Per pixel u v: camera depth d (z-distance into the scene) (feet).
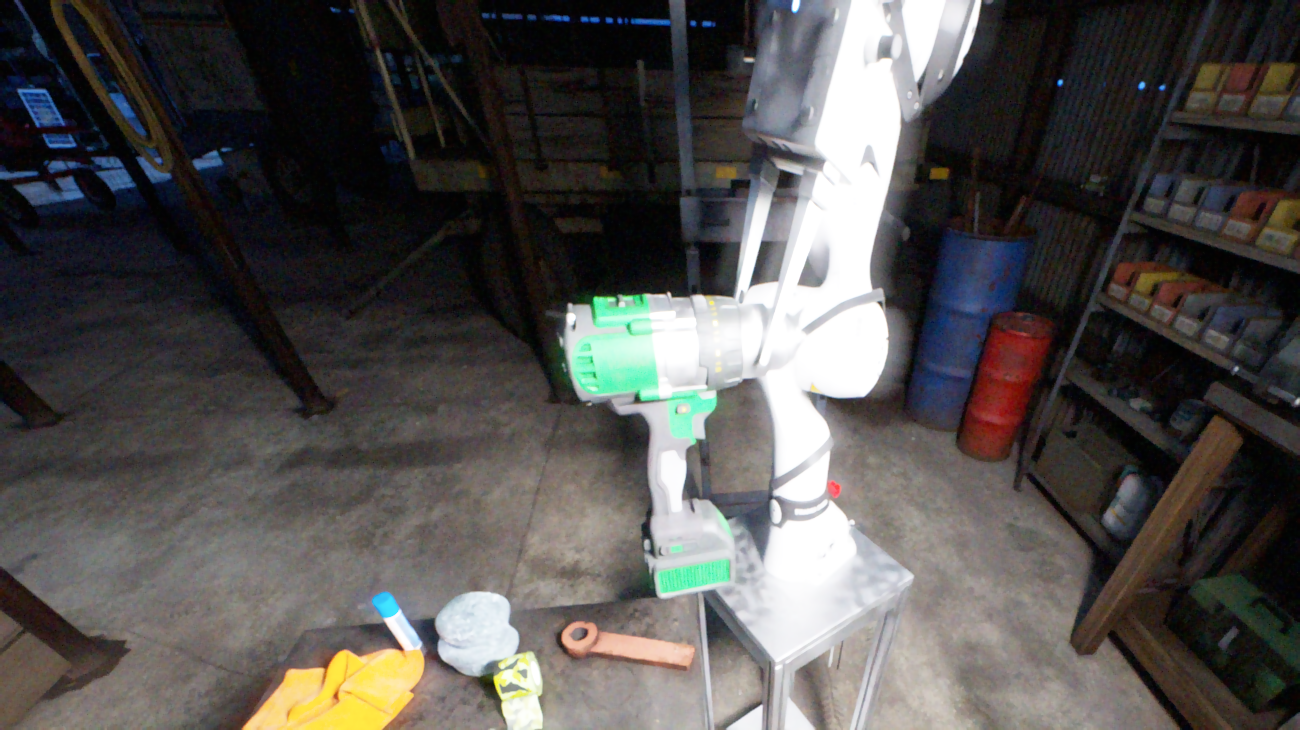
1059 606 7.126
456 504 8.502
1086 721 5.856
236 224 22.378
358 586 7.134
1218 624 5.236
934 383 10.133
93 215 23.059
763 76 1.059
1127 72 7.628
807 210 1.049
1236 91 5.173
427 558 7.563
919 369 10.355
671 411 1.319
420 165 10.260
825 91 0.926
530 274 9.546
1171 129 5.900
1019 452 10.030
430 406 10.903
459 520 8.206
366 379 11.765
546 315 10.088
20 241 18.182
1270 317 5.272
